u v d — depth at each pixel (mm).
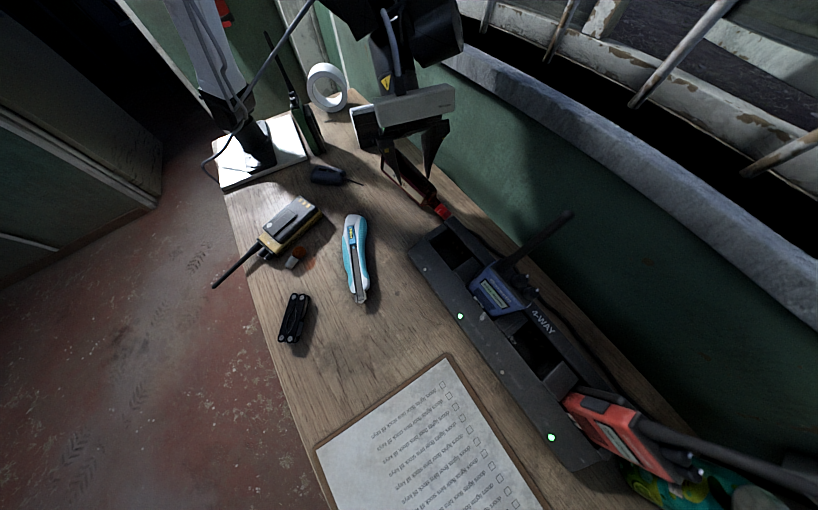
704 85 189
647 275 243
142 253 1216
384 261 360
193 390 886
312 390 273
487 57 266
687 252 197
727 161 177
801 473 171
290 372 282
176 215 1352
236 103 369
